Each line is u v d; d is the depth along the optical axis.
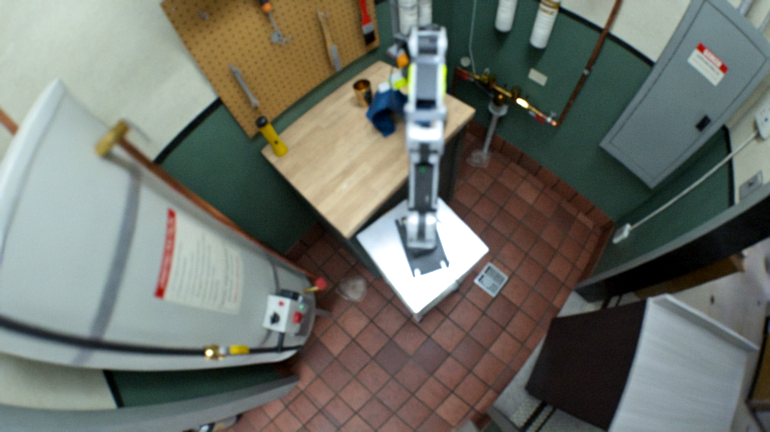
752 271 1.325
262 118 0.822
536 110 1.373
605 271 1.264
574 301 1.522
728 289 1.334
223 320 0.593
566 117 1.329
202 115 0.701
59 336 0.142
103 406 0.296
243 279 0.694
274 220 1.342
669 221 0.868
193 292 0.486
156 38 0.430
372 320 1.574
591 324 1.027
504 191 1.864
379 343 1.515
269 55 0.741
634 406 0.560
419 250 0.797
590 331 1.007
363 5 0.824
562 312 1.503
